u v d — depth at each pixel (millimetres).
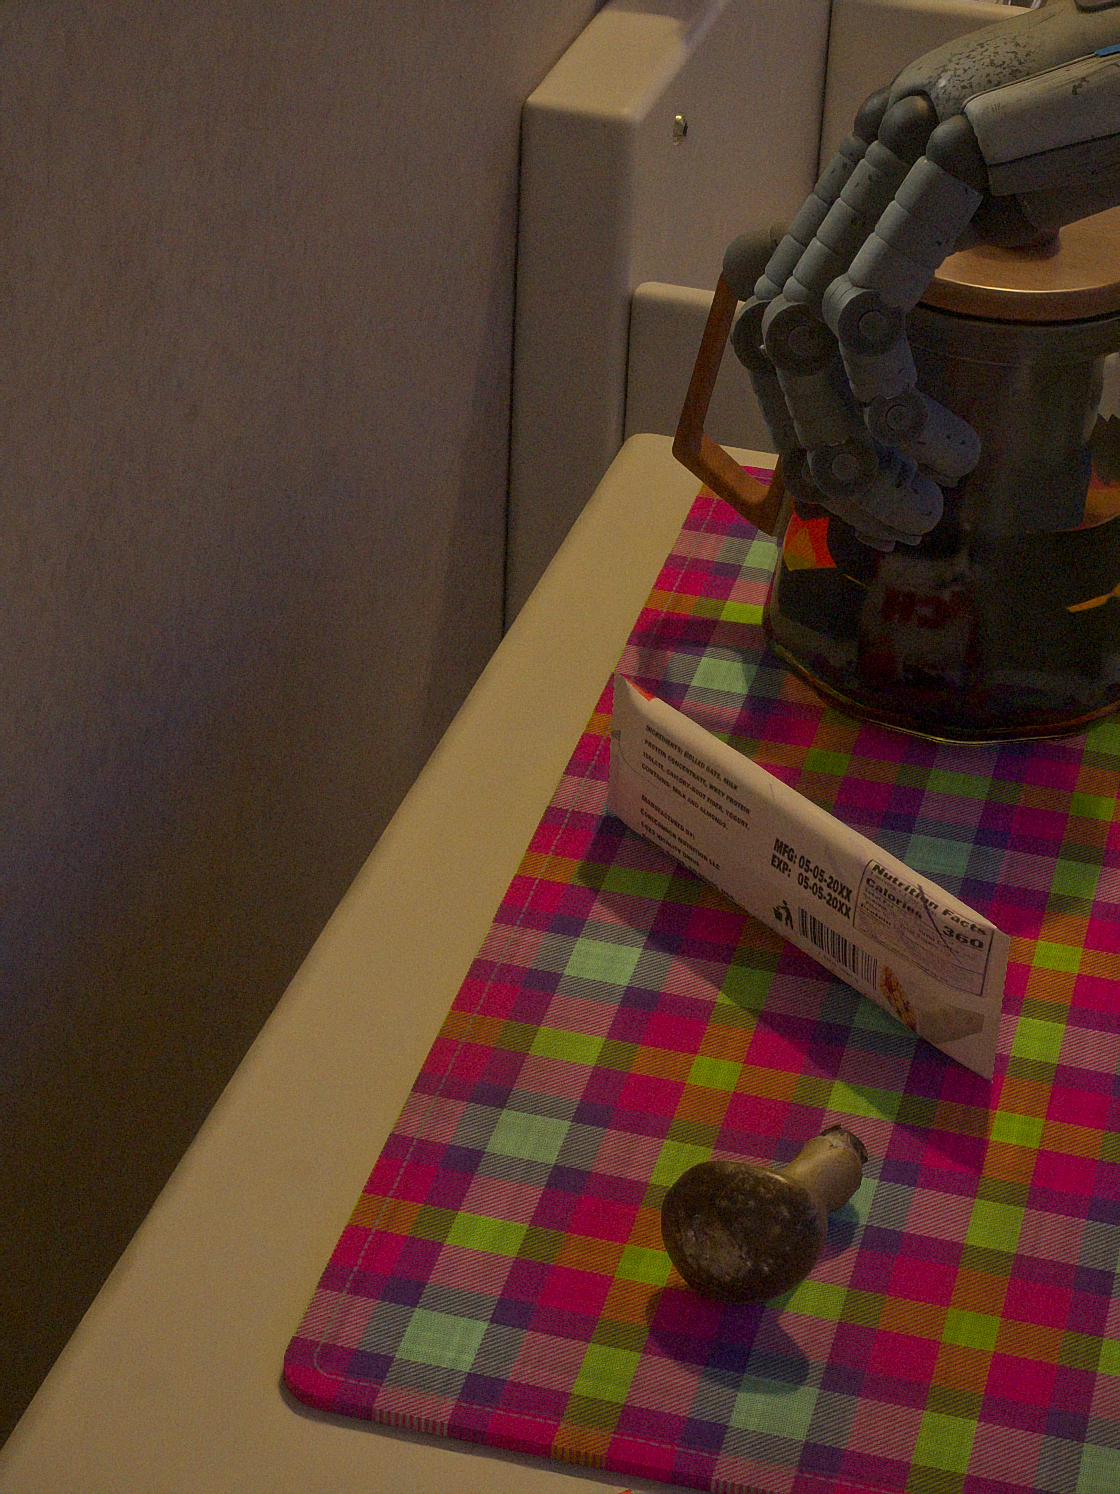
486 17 1233
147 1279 786
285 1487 732
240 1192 813
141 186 939
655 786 917
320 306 1109
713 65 1395
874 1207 811
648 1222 803
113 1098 1055
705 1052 859
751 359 719
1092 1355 771
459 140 1228
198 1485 731
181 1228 801
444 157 1214
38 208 874
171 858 1067
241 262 1029
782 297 705
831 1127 809
